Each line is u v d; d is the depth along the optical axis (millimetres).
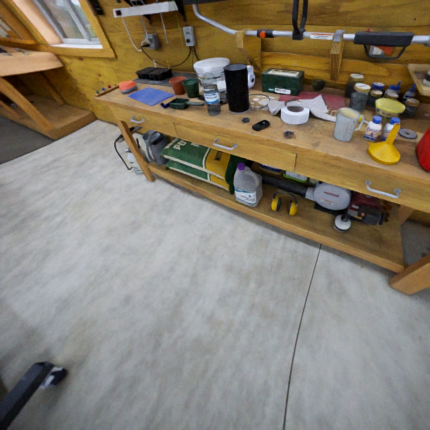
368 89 781
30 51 2448
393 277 1034
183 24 1249
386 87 916
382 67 874
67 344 966
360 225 1152
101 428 795
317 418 761
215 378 834
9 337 1025
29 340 1002
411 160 597
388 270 1111
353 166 632
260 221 1450
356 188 715
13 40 2423
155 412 796
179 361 878
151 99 1102
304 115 776
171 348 911
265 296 1062
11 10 2169
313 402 782
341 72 978
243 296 1068
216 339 925
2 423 768
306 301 1027
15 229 1500
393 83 891
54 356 946
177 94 1110
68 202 1674
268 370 840
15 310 1102
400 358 859
